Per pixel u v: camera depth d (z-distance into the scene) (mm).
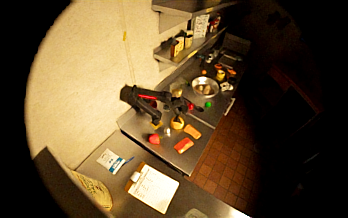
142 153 1017
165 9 769
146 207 794
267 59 2681
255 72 3016
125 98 1048
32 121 505
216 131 2249
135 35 824
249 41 2212
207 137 1148
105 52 703
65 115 663
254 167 1896
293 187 1313
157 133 1135
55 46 469
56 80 543
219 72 1751
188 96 1446
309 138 2063
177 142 1097
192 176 1771
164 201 821
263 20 2256
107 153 970
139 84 1117
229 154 2006
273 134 2293
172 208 803
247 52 2355
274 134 2295
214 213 797
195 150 1066
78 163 903
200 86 1438
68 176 281
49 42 437
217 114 1319
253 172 1847
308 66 2279
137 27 803
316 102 1475
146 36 912
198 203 831
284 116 2597
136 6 711
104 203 674
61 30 456
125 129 1134
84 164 919
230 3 1192
